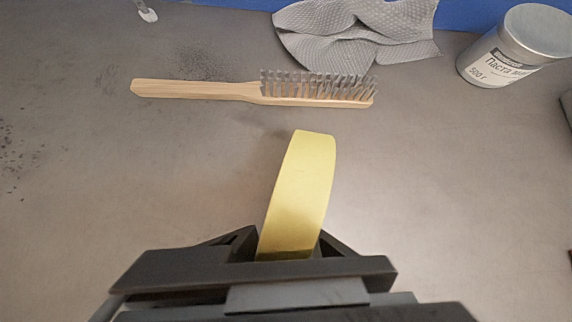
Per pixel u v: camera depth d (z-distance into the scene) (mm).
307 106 226
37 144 193
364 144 220
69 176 188
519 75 223
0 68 210
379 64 249
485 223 207
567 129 246
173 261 63
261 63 236
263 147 210
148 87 201
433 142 227
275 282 57
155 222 183
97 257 173
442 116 237
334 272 58
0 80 207
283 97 210
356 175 210
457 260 195
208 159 202
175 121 210
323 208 80
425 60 257
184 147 203
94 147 197
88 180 188
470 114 241
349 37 231
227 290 62
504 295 190
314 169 86
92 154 195
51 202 181
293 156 89
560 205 219
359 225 197
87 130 200
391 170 214
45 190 183
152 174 194
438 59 259
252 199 195
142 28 236
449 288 188
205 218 188
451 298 186
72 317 161
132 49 228
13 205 178
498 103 248
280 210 79
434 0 223
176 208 188
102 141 199
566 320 189
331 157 92
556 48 192
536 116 247
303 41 219
